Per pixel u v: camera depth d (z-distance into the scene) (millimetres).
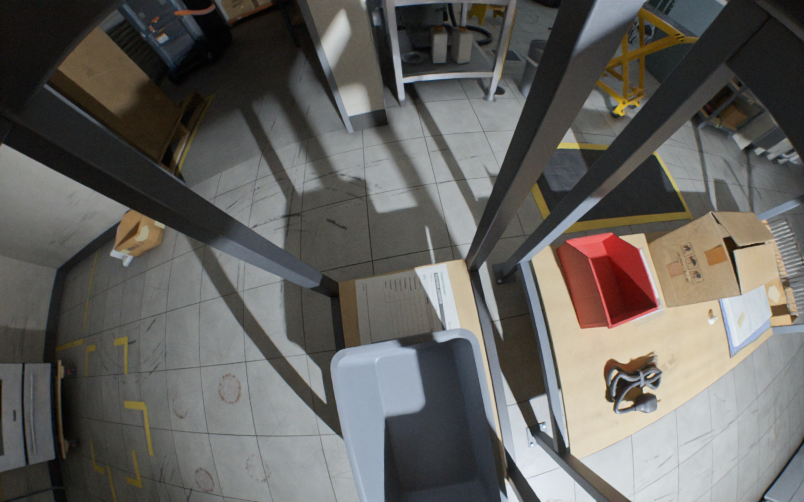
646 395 509
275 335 782
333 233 870
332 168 945
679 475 624
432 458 516
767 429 616
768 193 1049
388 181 922
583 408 542
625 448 677
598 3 64
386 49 1219
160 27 814
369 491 347
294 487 653
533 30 1365
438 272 624
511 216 345
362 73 708
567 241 581
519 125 197
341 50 590
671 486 615
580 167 952
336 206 898
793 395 641
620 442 684
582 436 524
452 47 846
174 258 861
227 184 951
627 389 516
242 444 682
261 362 758
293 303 809
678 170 998
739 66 62
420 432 532
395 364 569
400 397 551
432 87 1083
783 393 655
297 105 1075
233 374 744
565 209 375
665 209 916
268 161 973
